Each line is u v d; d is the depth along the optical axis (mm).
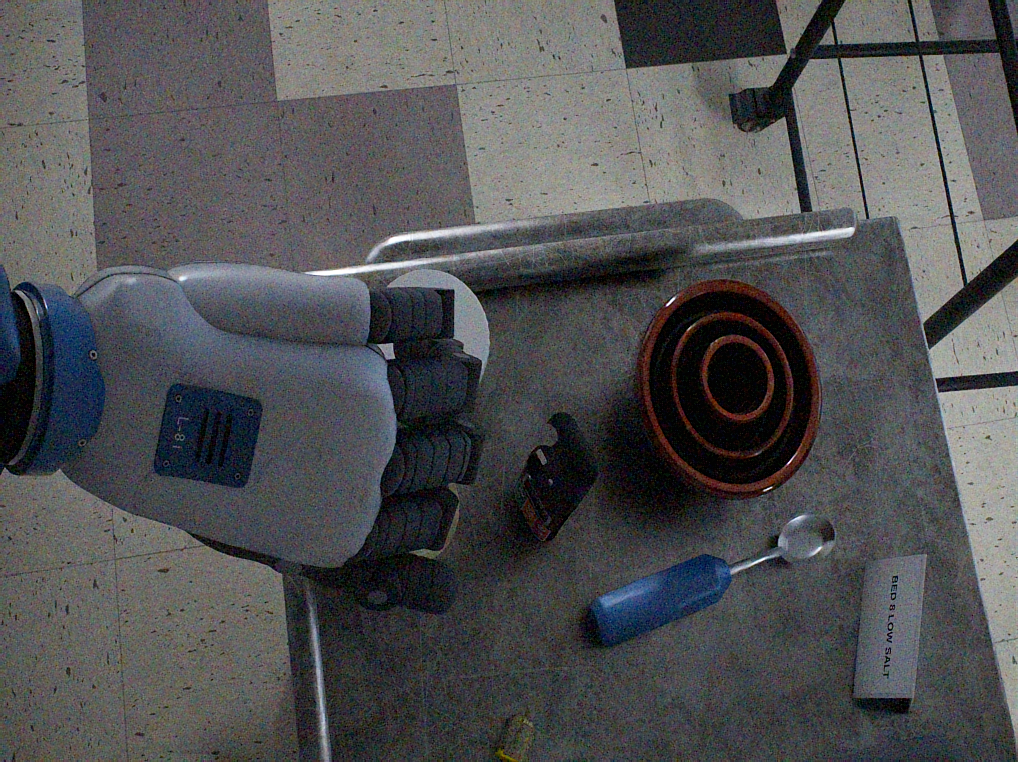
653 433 858
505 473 922
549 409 940
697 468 875
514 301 959
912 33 2235
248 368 508
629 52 2139
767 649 916
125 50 2004
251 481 518
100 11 2015
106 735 1732
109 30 2009
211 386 503
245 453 512
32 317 468
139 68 1999
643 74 2132
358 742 857
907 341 999
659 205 1094
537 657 890
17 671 1736
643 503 932
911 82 2207
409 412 554
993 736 924
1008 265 1388
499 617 894
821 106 2167
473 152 2047
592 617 889
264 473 518
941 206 2150
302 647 839
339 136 2019
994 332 2101
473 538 906
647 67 2136
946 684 929
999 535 2006
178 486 509
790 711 907
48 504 1802
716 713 899
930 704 923
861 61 2203
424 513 589
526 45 2113
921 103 2199
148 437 496
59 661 1748
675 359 872
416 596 603
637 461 940
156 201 1945
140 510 509
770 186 2111
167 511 513
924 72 1573
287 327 516
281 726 1769
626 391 953
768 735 900
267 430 514
